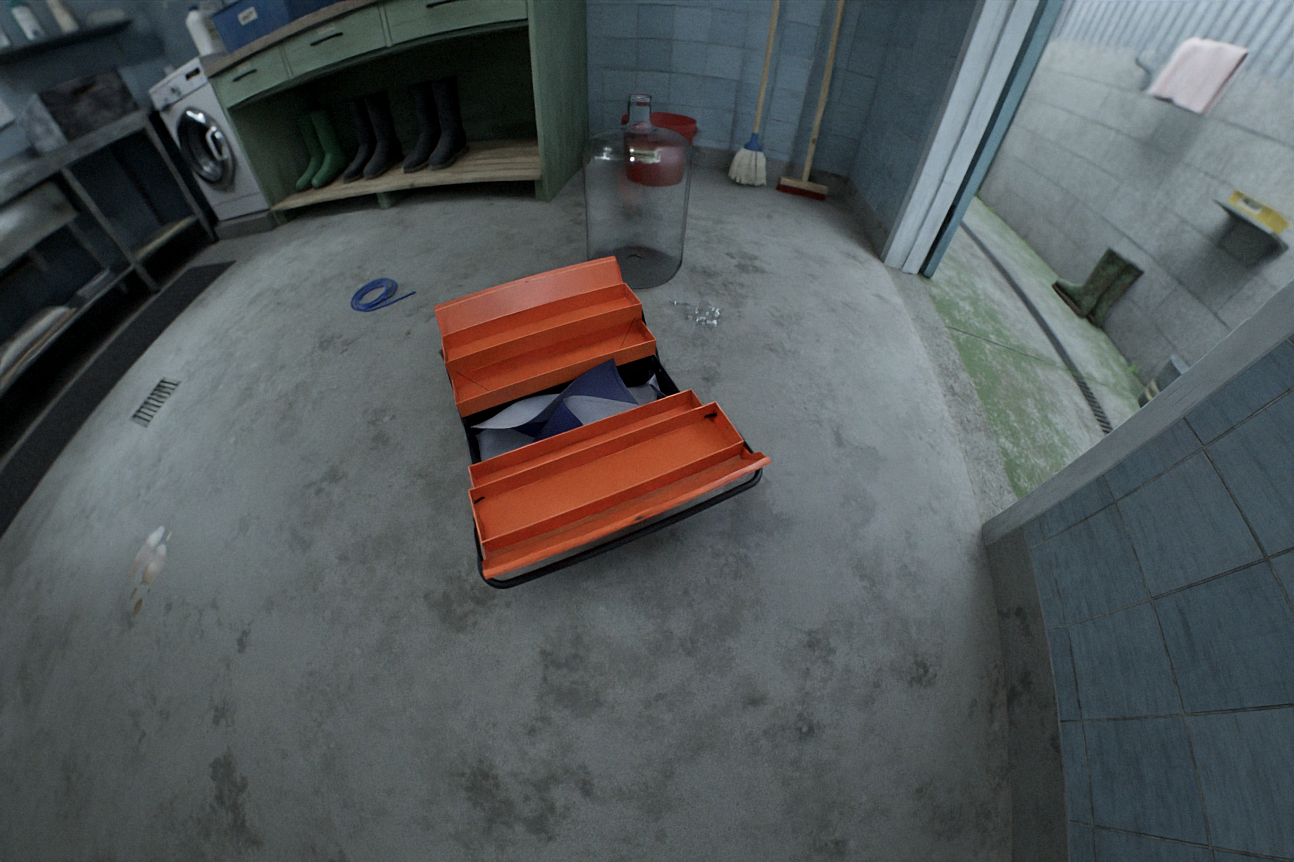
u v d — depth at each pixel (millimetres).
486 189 1465
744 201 1411
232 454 677
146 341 965
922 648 502
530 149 1461
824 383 837
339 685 447
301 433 722
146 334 996
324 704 424
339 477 665
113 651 365
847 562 601
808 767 412
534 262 1085
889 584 573
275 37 729
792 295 1028
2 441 608
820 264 1148
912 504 662
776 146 1478
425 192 1504
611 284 777
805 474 702
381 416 755
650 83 1348
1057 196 1416
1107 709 248
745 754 432
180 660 400
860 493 678
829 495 676
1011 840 282
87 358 933
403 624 521
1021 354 980
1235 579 146
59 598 380
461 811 366
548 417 685
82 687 301
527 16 792
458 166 1378
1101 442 363
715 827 369
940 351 939
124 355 915
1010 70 587
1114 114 899
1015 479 692
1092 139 1074
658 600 571
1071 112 1159
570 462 539
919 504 662
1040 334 1076
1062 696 323
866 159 1298
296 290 1073
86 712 279
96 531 500
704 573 596
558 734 448
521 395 674
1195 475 212
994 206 2020
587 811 383
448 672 487
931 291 1135
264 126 1153
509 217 1277
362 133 1338
